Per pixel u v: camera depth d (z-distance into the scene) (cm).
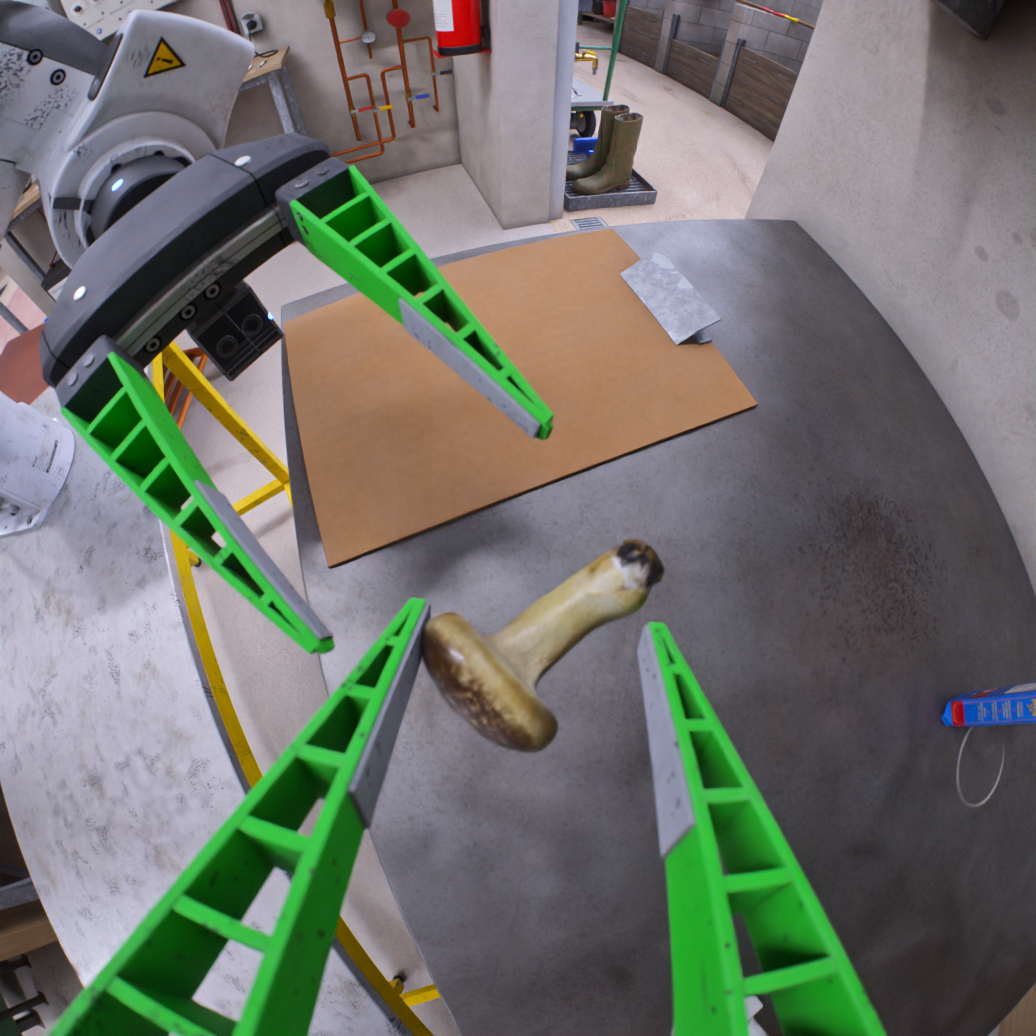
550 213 164.0
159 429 9.6
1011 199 15.9
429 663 9.2
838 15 18.8
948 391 30.6
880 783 20.2
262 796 5.3
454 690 8.7
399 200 176.2
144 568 36.9
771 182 41.5
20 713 29.6
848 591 25.1
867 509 27.2
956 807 18.5
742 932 17.3
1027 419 22.5
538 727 8.3
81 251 11.6
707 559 26.0
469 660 8.6
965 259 23.2
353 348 31.7
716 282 35.3
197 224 10.3
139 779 29.0
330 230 11.1
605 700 23.1
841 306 35.3
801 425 29.7
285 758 6.0
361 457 28.2
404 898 18.8
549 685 23.5
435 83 138.0
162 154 11.3
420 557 26.1
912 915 15.7
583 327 32.3
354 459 28.2
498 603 25.1
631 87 254.5
